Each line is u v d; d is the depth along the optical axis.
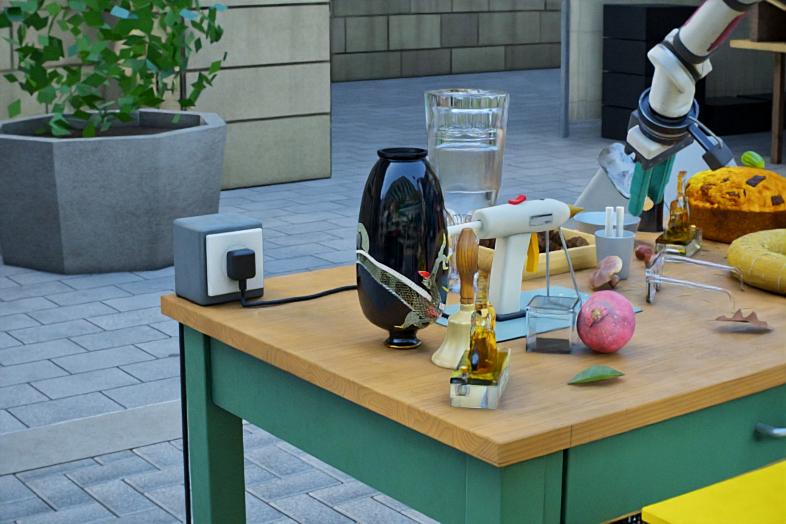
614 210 3.085
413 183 1.644
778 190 2.277
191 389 1.996
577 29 9.392
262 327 1.803
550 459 1.481
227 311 1.881
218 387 1.948
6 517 3.165
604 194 3.104
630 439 1.545
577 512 1.517
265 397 1.842
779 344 1.714
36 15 5.312
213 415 1.977
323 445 1.738
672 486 1.604
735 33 10.337
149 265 5.616
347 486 3.385
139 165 5.470
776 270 1.942
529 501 1.467
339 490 3.360
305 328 1.799
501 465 1.392
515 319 1.827
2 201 5.622
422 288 1.660
